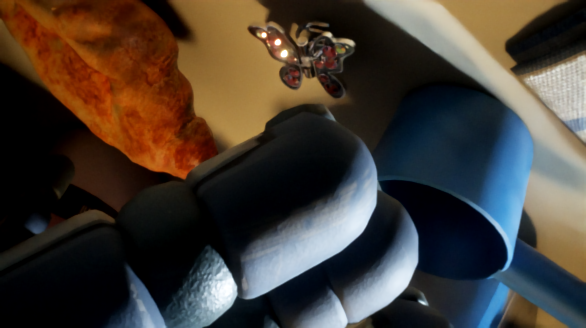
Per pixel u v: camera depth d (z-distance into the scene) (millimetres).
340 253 98
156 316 82
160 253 82
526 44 294
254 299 98
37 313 78
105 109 360
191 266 82
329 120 90
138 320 80
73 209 453
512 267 324
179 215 83
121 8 345
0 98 503
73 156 469
